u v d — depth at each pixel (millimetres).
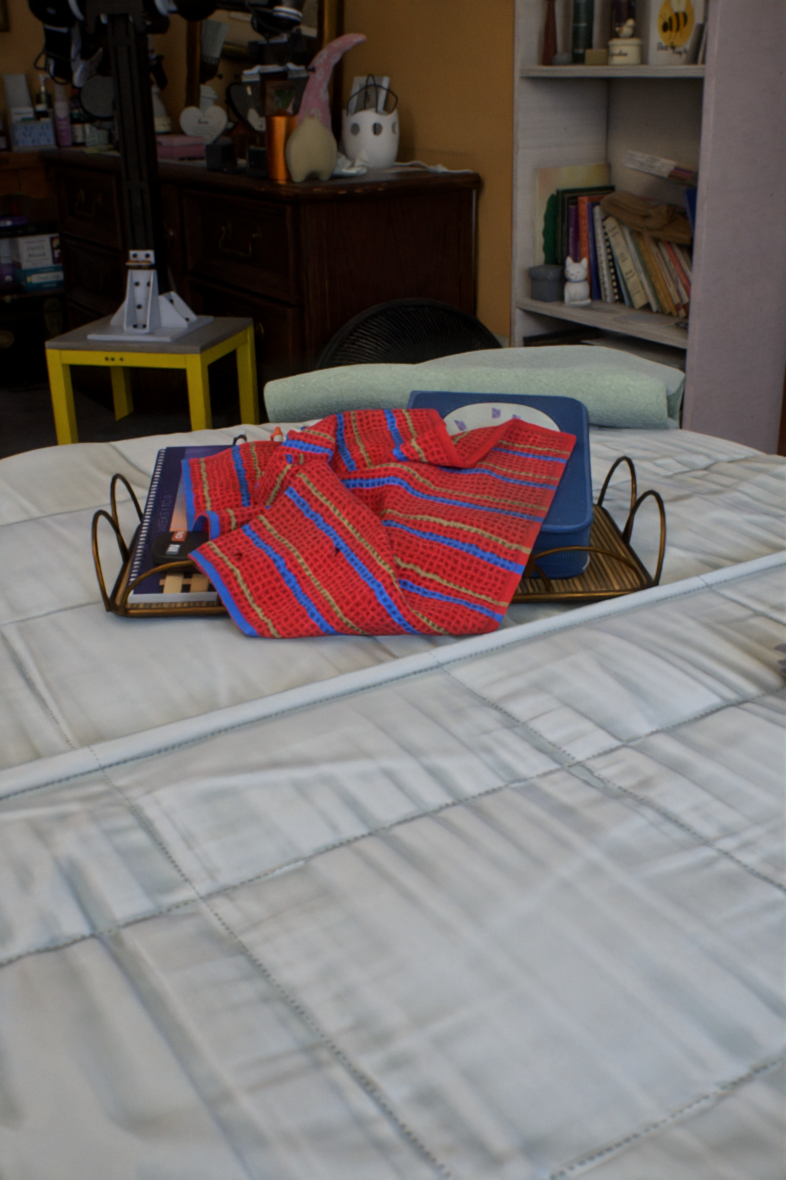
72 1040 521
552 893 611
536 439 1102
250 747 749
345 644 950
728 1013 536
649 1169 464
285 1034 532
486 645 872
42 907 611
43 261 4287
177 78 4186
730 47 2201
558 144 2777
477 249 2939
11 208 4560
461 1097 498
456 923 591
